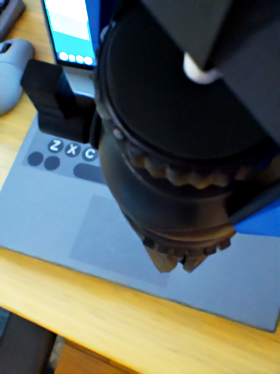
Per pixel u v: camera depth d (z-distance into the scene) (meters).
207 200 0.102
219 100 0.079
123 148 0.084
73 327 0.499
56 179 0.556
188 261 0.183
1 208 0.554
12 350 0.575
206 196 0.101
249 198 0.105
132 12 0.084
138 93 0.080
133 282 0.494
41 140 0.580
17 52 0.614
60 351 0.789
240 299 0.468
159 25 0.083
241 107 0.079
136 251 0.506
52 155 0.569
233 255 0.486
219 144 0.078
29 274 0.530
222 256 0.488
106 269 0.504
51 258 0.519
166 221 0.107
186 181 0.083
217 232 0.110
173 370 0.465
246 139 0.078
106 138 0.109
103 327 0.493
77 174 0.553
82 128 0.117
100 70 0.083
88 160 0.558
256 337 0.464
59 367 1.218
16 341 0.578
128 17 0.084
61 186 0.551
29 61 0.106
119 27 0.084
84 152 0.563
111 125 0.082
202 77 0.079
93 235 0.521
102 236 0.519
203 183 0.081
